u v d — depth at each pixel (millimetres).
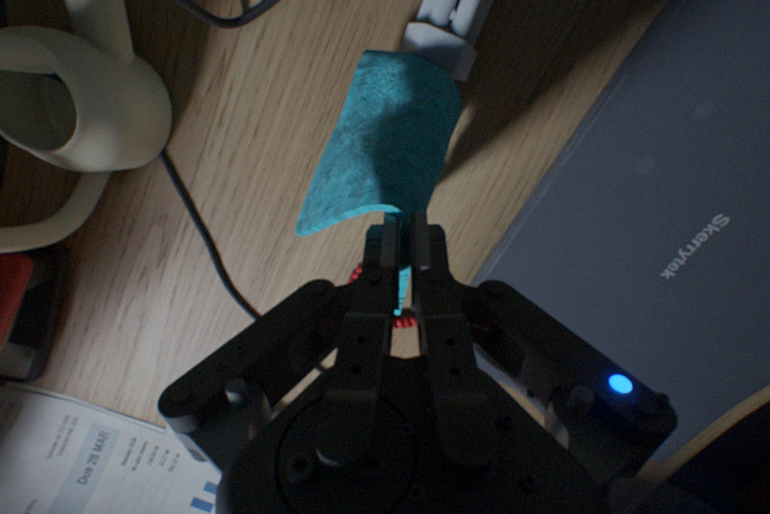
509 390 388
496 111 304
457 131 310
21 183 339
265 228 343
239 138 319
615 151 287
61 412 416
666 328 332
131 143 279
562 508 85
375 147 202
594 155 288
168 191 336
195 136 320
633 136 283
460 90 300
